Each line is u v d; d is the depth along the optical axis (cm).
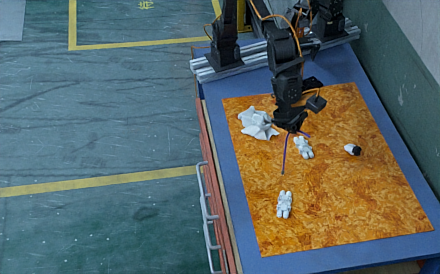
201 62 199.9
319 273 142.3
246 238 149.1
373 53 208.9
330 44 213.3
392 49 191.7
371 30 208.3
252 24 401.6
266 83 198.6
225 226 181.2
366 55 216.2
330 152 173.3
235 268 169.5
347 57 209.9
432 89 166.9
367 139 177.6
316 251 146.3
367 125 182.4
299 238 149.0
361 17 216.8
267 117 181.5
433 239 149.7
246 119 179.3
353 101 191.2
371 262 144.0
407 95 184.2
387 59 196.8
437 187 171.8
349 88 196.3
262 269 141.9
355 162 170.2
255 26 397.0
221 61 195.4
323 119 184.5
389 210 156.5
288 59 125.7
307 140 174.2
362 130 180.7
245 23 406.7
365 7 211.6
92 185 294.1
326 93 194.4
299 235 149.7
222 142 176.4
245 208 156.7
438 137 166.9
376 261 144.3
